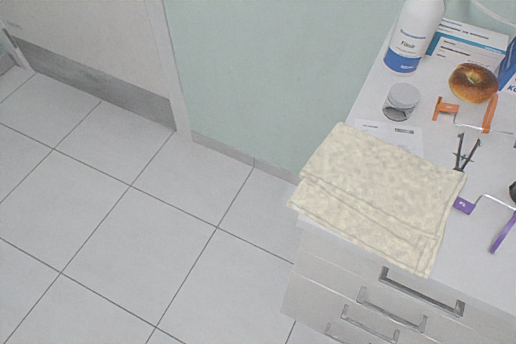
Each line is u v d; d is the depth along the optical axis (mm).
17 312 1371
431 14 652
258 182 1685
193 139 1783
